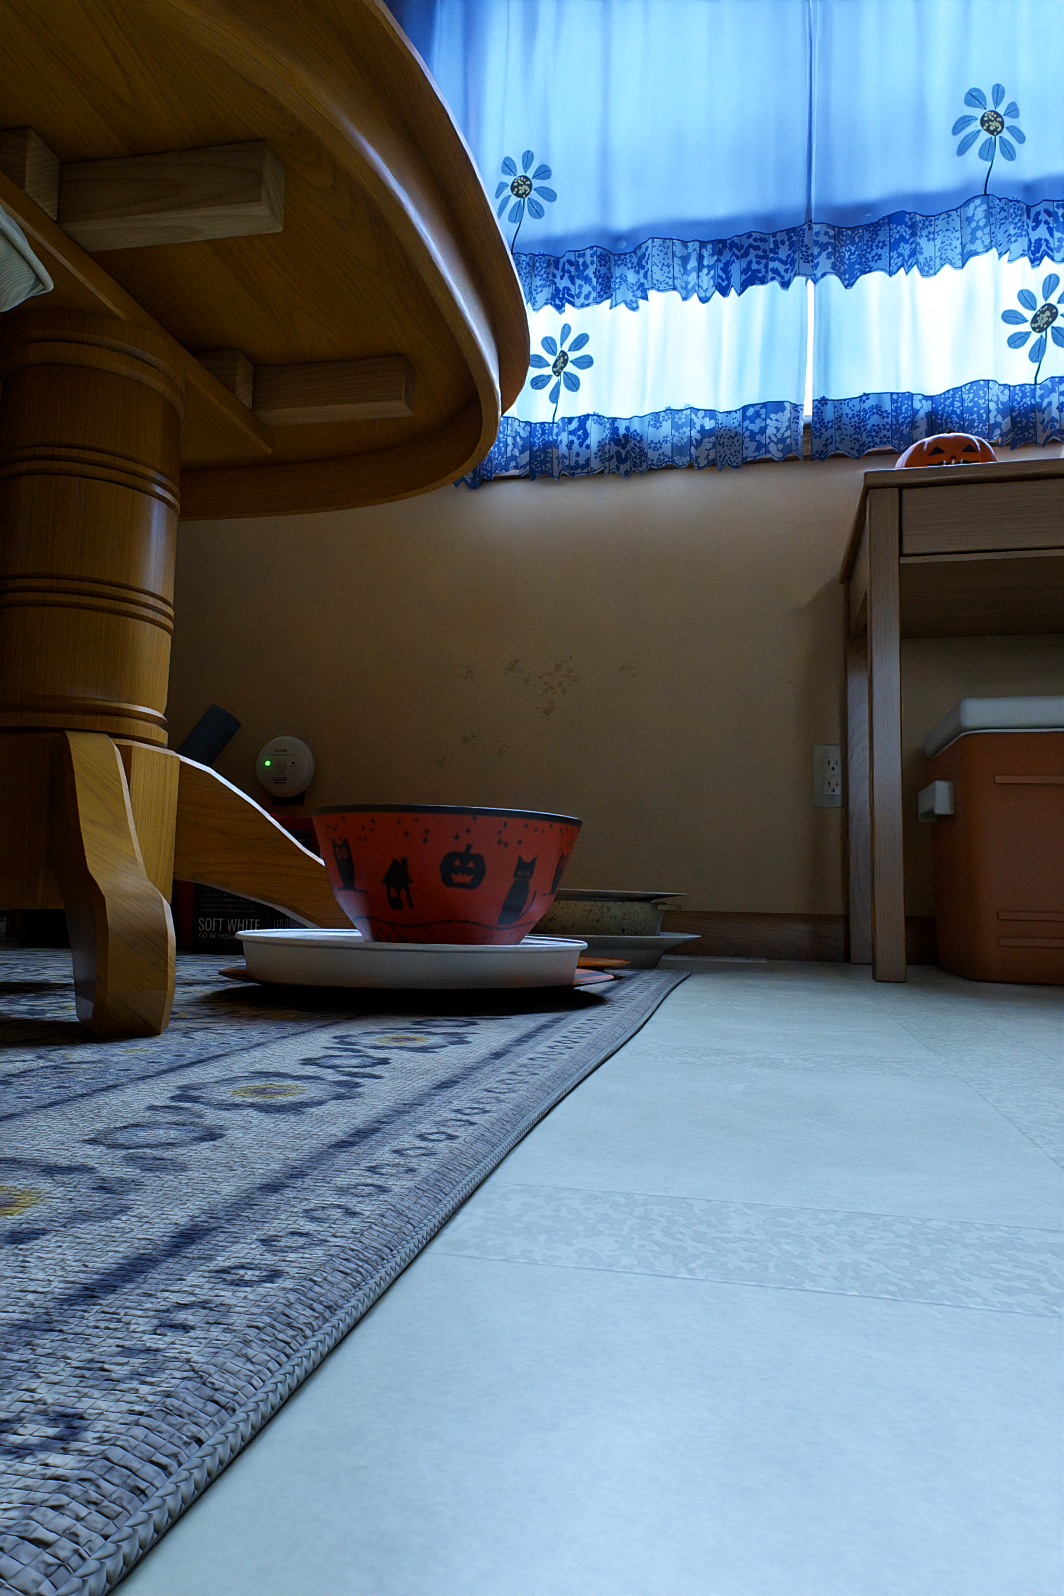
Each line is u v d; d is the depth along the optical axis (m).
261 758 2.097
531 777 2.026
